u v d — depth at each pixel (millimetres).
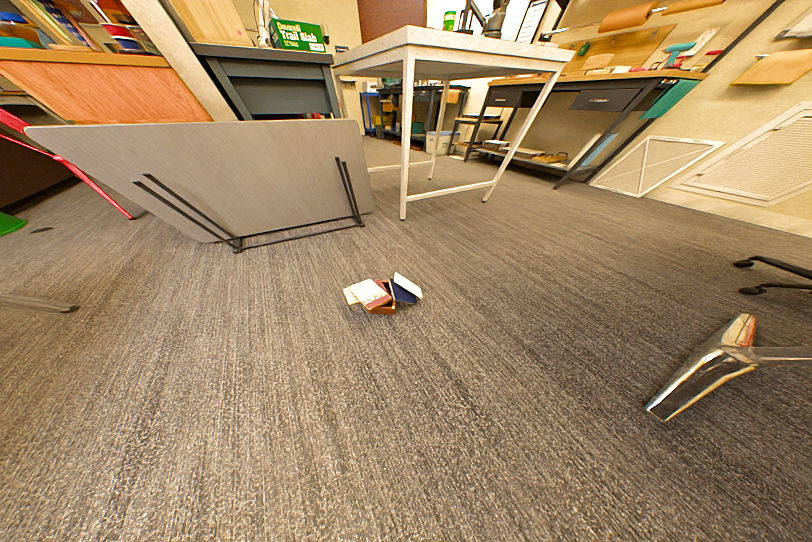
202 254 987
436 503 381
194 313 716
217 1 548
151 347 617
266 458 428
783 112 1042
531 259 970
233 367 573
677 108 1297
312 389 530
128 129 601
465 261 955
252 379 548
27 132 535
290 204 1021
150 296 776
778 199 1164
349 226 1178
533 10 1617
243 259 958
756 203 1228
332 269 905
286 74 722
